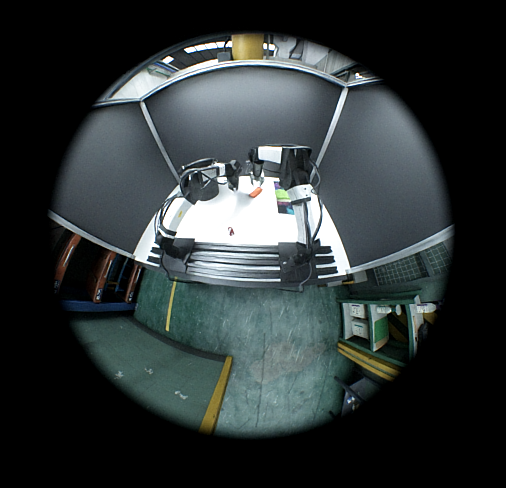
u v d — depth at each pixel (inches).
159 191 25.94
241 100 12.91
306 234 10.32
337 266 16.69
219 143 23.72
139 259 17.07
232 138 22.54
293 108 13.55
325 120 13.97
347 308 28.57
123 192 13.34
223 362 20.33
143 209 20.70
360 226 14.20
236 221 23.03
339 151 16.14
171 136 18.66
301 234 11.89
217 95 11.24
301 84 7.64
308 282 15.65
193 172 11.78
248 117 17.04
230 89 10.21
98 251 21.21
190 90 8.66
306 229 10.15
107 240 10.42
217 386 9.86
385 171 6.91
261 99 12.57
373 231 11.11
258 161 15.93
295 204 11.15
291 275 14.79
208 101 12.28
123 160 10.64
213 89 9.70
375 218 10.59
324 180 25.16
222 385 10.48
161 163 23.43
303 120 15.82
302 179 9.58
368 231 12.24
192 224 22.75
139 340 15.14
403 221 5.47
